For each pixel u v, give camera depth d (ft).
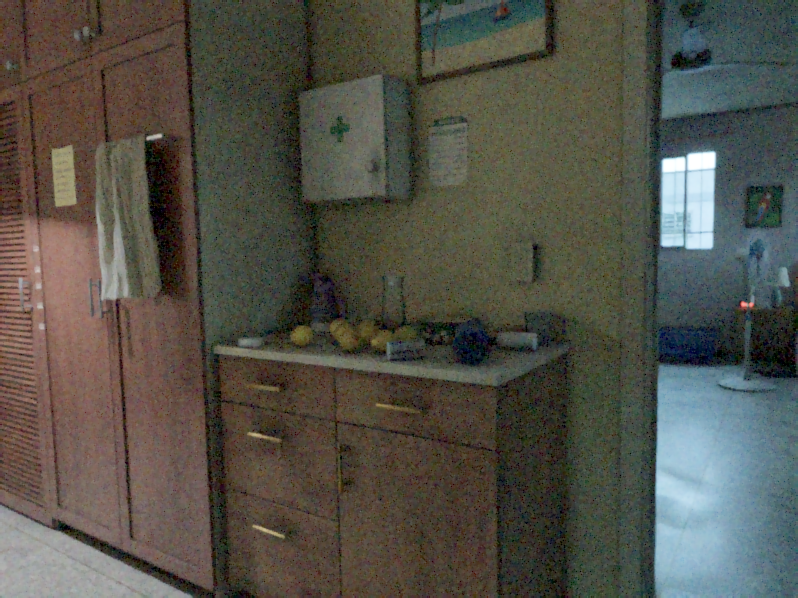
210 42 5.895
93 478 7.338
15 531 8.026
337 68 6.911
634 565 5.405
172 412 6.302
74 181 7.032
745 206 18.630
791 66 14.096
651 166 5.217
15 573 6.944
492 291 6.026
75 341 7.318
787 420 12.285
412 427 4.714
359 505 5.092
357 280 6.995
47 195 7.418
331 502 5.273
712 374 16.803
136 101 6.220
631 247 5.199
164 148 6.018
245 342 5.780
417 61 6.245
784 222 18.090
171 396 6.289
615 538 5.522
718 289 19.238
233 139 6.170
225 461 6.059
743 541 7.306
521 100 5.694
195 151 5.800
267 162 6.581
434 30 6.128
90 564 7.110
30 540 7.757
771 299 17.903
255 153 6.430
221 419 6.130
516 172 5.780
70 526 8.040
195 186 5.799
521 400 4.677
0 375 8.573
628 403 5.320
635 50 5.053
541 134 5.610
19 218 7.912
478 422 4.376
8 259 8.140
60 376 7.600
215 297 6.026
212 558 6.089
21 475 8.459
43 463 7.999
